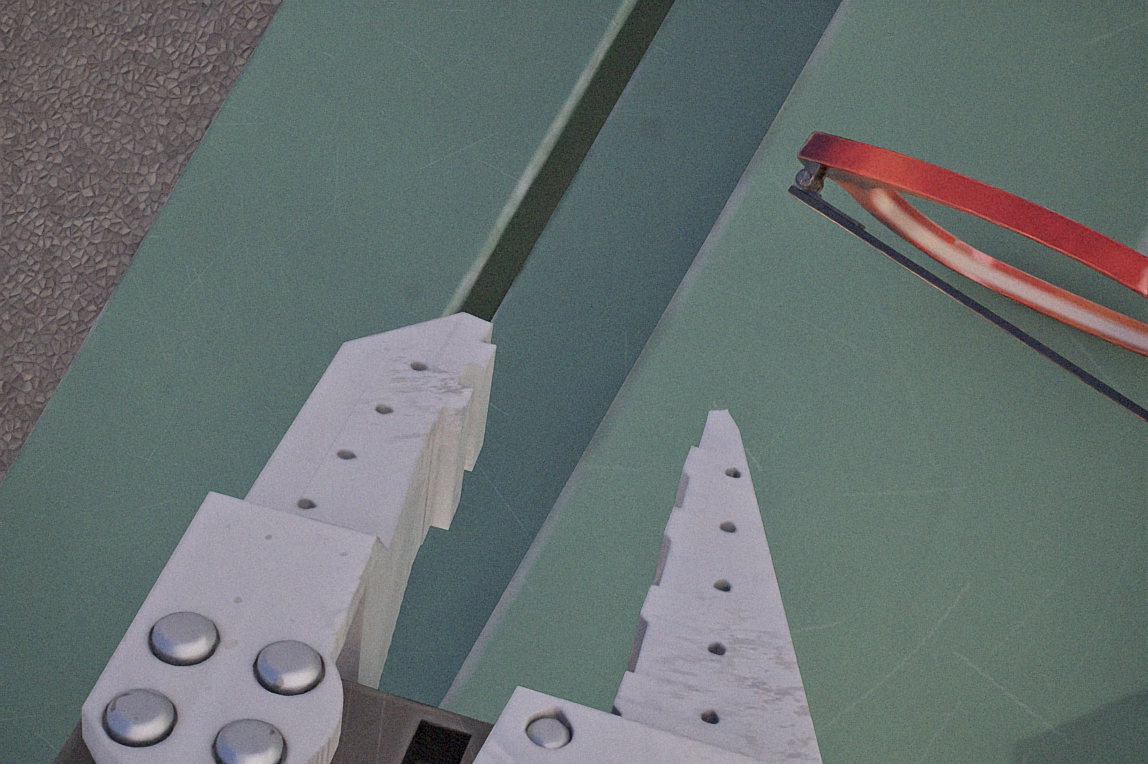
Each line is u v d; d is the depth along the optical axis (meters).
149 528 0.697
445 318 0.249
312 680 0.182
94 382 0.720
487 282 0.685
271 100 0.722
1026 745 0.293
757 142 0.651
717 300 0.327
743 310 0.325
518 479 0.652
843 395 0.316
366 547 0.196
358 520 0.213
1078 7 0.318
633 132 0.668
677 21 0.672
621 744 0.186
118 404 0.714
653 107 0.667
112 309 0.725
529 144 0.681
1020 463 0.303
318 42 0.721
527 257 0.672
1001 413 0.306
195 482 0.695
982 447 0.306
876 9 0.330
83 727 0.178
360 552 0.196
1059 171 0.312
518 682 0.323
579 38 0.684
